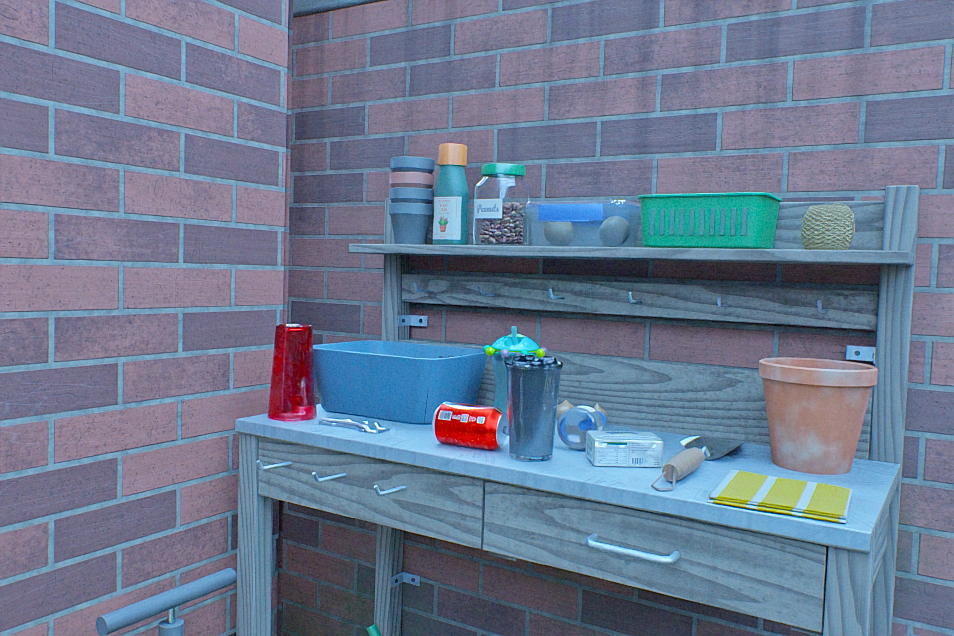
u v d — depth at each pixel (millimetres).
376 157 1807
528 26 1595
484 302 1616
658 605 1492
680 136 1442
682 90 1437
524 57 1602
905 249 1211
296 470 1356
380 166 1802
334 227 1879
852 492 1047
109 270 1245
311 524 1949
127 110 1255
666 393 1413
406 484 1234
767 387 1183
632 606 1519
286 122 1557
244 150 1458
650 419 1430
